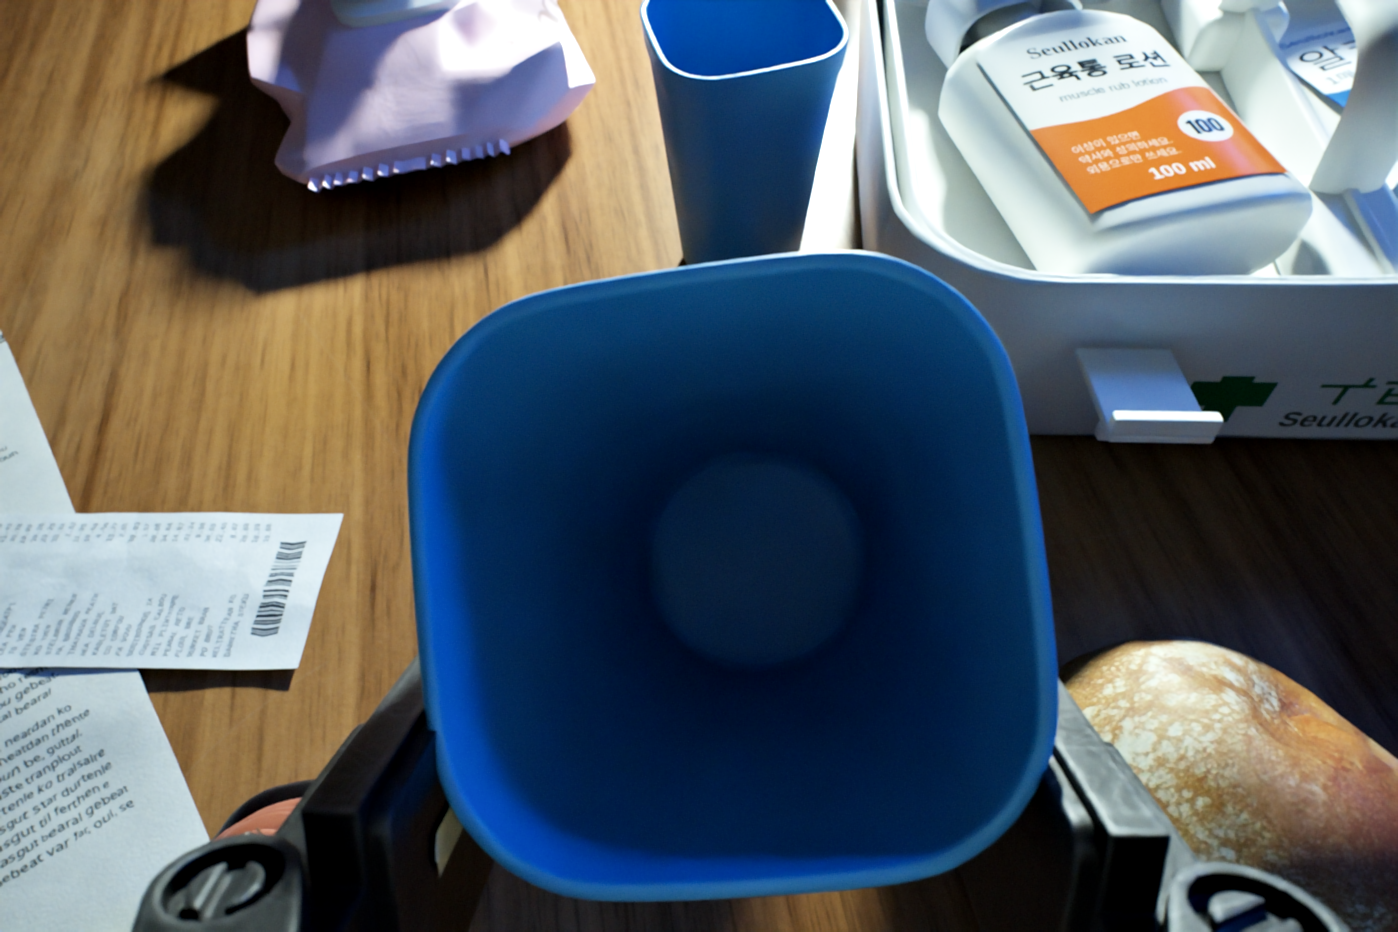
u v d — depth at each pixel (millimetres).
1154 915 76
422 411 94
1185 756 194
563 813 103
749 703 157
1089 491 306
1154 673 213
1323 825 182
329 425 339
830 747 125
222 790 263
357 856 79
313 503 319
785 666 182
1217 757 191
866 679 147
